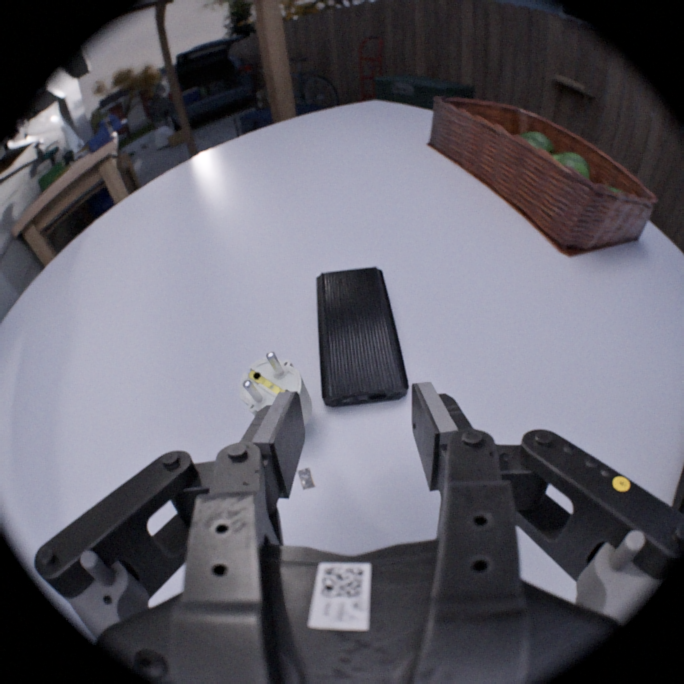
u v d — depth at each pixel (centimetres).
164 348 25.0
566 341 22.4
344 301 23.6
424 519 16.1
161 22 103.0
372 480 17.9
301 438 10.7
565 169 22.6
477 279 27.1
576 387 19.9
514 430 18.7
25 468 16.2
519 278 27.0
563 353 21.8
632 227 27.4
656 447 14.7
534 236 31.1
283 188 40.1
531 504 5.7
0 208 39.7
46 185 71.5
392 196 36.5
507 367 21.6
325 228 33.0
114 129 69.8
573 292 25.7
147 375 23.4
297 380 15.9
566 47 85.3
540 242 30.4
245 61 379.7
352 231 32.3
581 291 25.7
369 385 19.5
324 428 20.2
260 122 152.8
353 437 19.7
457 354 22.7
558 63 105.5
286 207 36.6
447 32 152.1
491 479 5.1
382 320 22.3
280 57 84.7
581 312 24.1
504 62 143.8
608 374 20.0
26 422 19.9
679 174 77.3
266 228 34.1
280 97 102.2
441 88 170.4
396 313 25.3
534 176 28.1
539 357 21.8
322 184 39.7
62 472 17.1
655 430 15.7
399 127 56.8
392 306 25.8
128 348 25.4
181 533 5.9
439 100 38.6
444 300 25.8
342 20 203.6
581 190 22.7
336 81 301.5
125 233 40.3
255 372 16.4
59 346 26.7
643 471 14.0
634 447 15.6
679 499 9.8
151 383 22.9
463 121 35.7
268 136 59.4
